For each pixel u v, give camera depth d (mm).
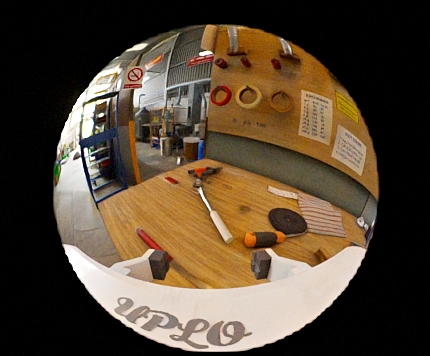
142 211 326
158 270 68
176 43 2673
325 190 445
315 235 286
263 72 376
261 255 77
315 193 482
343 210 394
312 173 463
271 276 68
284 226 306
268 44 251
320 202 437
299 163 486
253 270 81
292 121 419
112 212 298
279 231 305
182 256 231
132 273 54
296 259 227
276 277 65
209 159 753
